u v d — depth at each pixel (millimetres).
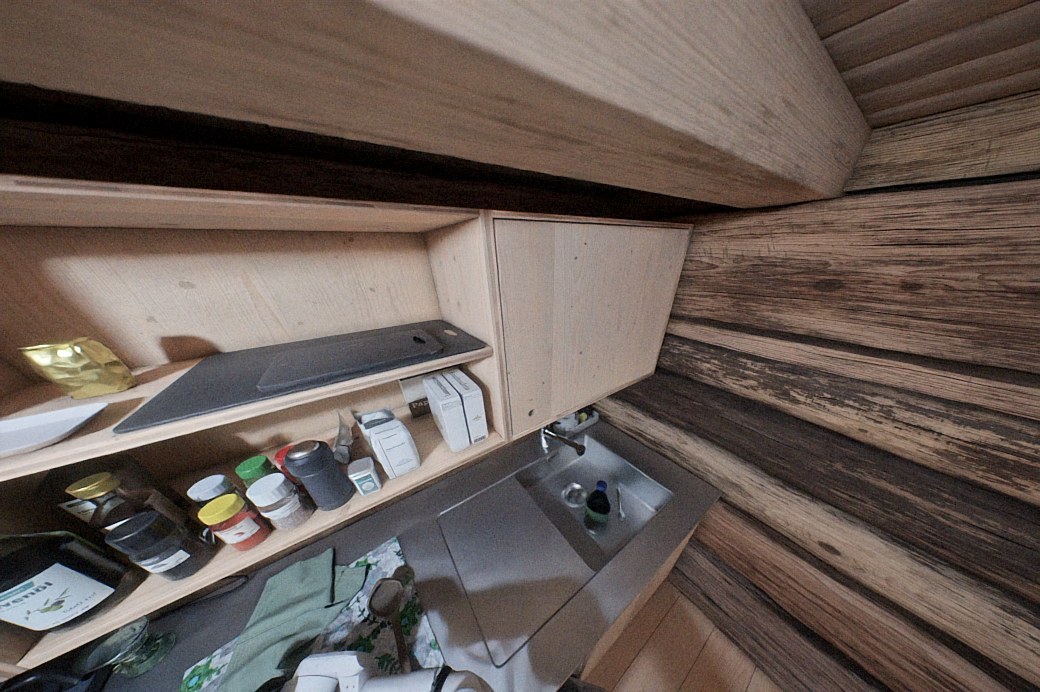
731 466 846
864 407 544
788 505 736
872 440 565
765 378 672
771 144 275
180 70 117
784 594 797
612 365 719
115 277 377
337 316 550
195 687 498
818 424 640
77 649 543
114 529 302
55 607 280
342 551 725
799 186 382
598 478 1098
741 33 187
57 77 119
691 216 675
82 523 345
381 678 358
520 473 988
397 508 845
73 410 285
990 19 233
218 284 436
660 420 1055
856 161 473
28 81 121
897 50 267
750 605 899
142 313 404
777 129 270
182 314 427
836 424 595
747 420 752
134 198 204
